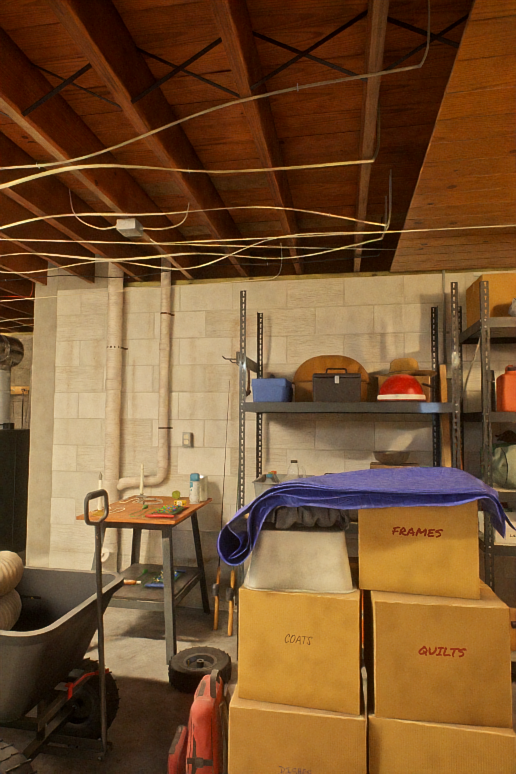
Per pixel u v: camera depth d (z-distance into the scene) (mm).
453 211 2380
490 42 1313
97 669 2054
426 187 2136
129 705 2314
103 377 3729
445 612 1511
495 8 1204
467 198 2239
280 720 1550
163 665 2689
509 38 1299
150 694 2407
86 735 2001
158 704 2324
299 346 3471
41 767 1901
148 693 2416
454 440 2609
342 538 1653
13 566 1896
